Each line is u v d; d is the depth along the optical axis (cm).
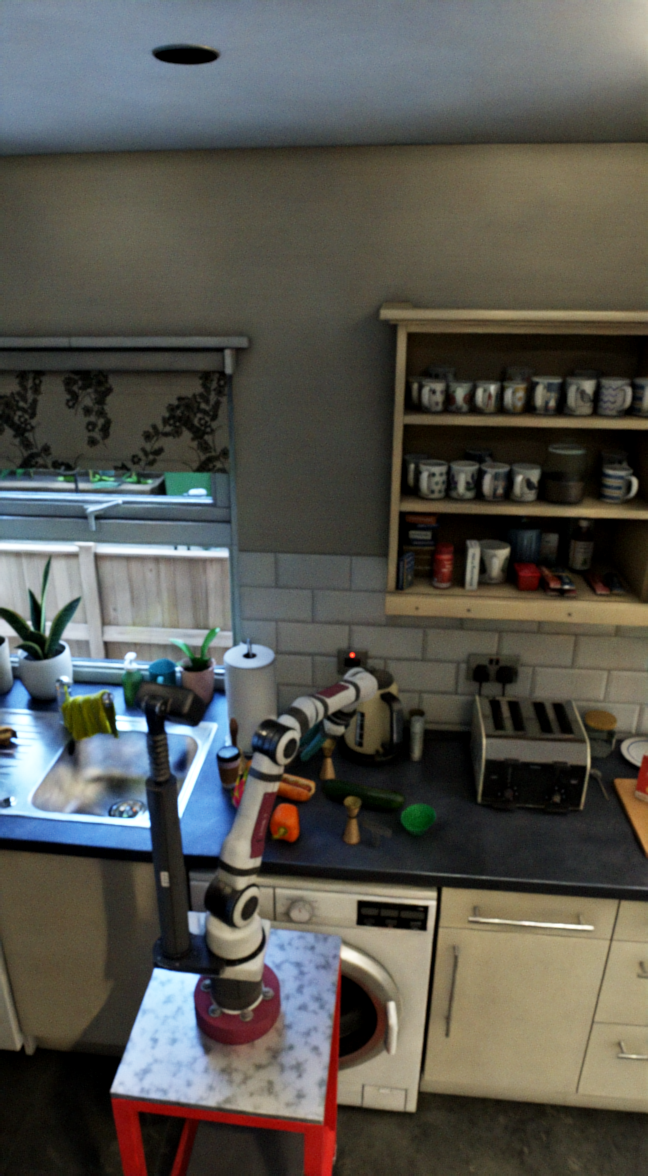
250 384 199.3
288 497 209.8
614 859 178.6
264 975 151.7
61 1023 214.6
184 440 204.2
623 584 185.5
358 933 186.0
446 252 181.6
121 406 202.7
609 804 197.2
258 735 136.7
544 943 181.9
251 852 135.1
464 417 164.8
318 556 214.7
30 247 192.8
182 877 132.8
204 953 139.3
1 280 196.8
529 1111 211.3
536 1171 196.5
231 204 183.4
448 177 175.5
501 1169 197.2
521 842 184.5
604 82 114.1
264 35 91.7
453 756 217.9
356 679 156.7
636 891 170.3
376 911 181.3
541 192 174.3
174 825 127.5
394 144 172.7
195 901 187.4
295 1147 173.7
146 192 184.6
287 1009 149.5
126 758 235.5
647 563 172.0
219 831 189.4
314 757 218.1
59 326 199.5
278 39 93.4
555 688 221.1
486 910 180.0
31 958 205.7
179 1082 135.7
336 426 200.8
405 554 182.5
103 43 94.4
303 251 185.5
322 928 186.8
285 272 187.8
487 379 189.7
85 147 174.1
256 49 97.6
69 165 184.3
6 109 132.0
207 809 197.2
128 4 80.5
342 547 213.4
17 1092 217.6
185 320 195.1
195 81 114.2
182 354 192.7
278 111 136.4
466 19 85.7
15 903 198.3
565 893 172.9
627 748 217.4
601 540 201.6
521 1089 211.9
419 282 184.9
